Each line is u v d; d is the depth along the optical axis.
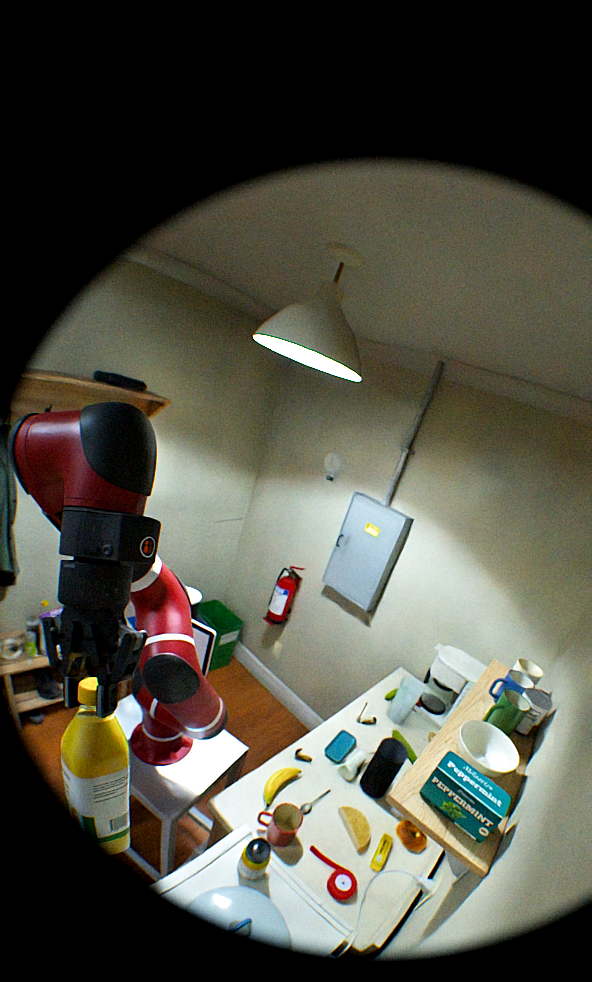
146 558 0.359
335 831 0.988
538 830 0.451
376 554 1.893
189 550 2.323
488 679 1.082
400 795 0.600
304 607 2.340
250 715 2.317
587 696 0.662
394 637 1.994
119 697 2.009
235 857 0.665
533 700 0.856
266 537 2.473
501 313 0.931
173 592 0.662
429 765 0.688
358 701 1.557
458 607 1.780
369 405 1.947
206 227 0.945
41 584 1.628
